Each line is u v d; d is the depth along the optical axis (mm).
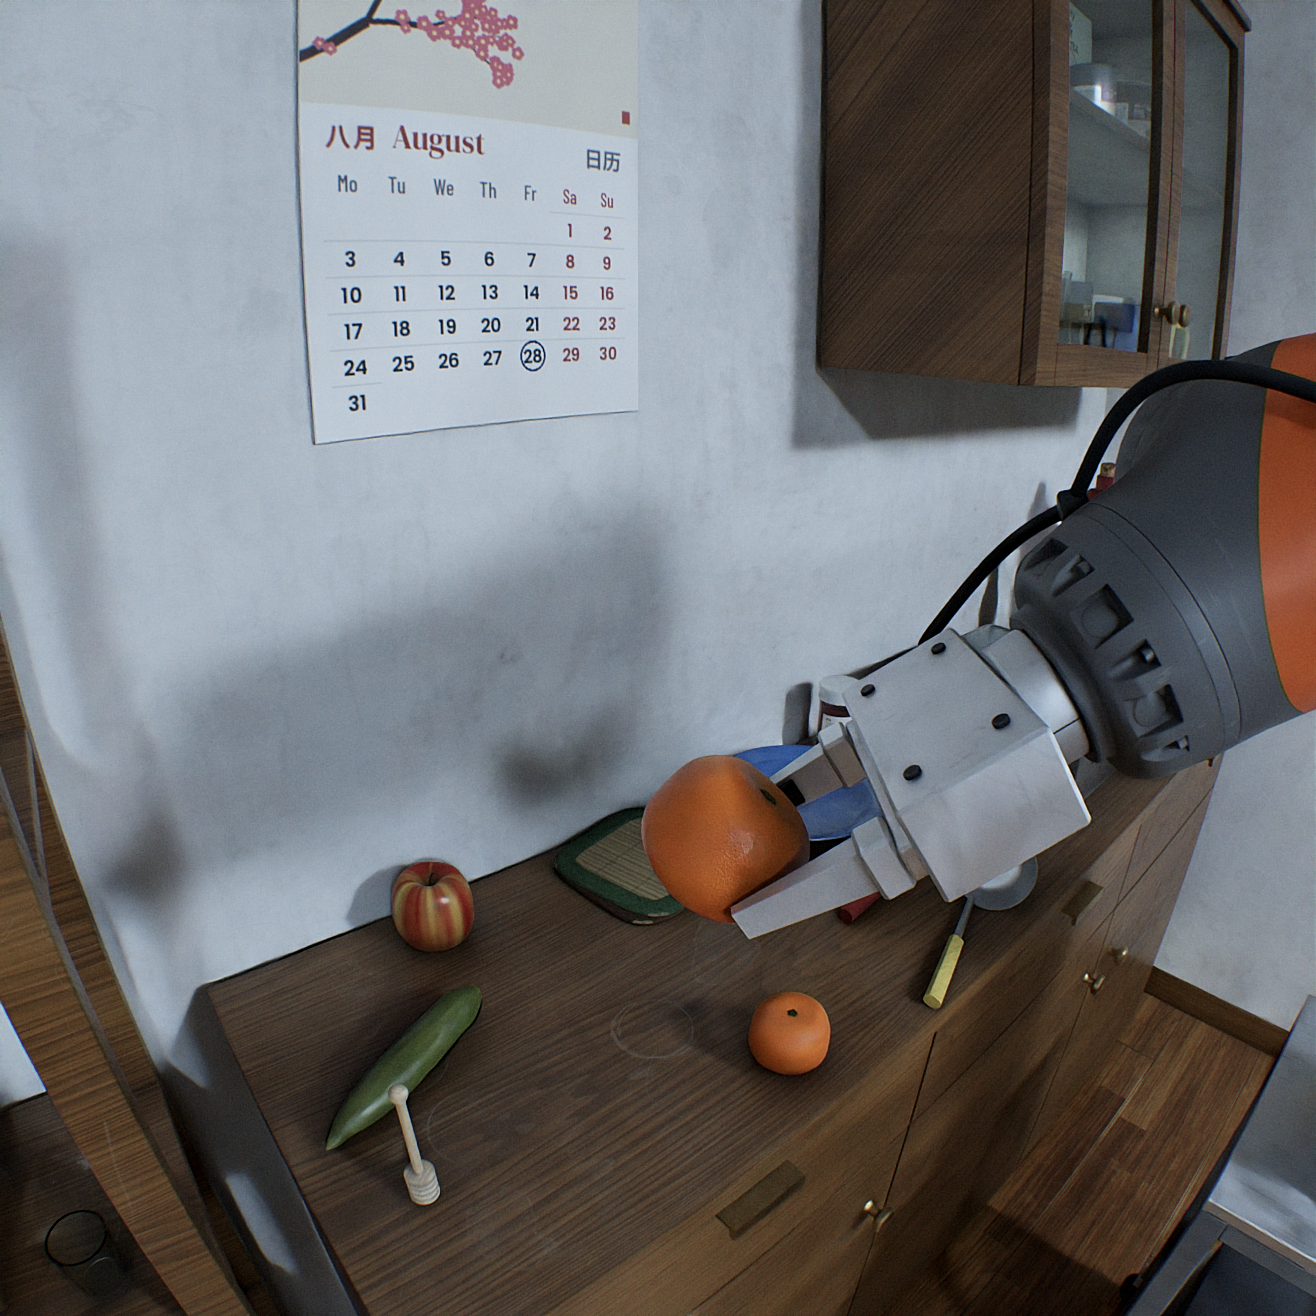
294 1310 840
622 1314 501
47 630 524
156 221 493
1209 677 233
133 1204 362
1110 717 257
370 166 571
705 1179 509
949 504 1228
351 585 673
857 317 879
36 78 409
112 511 534
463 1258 449
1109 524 258
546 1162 522
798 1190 618
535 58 621
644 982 695
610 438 799
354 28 524
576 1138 542
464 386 681
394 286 615
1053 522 316
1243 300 1265
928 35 710
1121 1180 1264
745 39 752
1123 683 243
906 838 258
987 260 743
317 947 722
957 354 798
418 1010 656
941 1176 916
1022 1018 891
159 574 568
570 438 770
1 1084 563
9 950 298
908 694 310
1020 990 842
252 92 502
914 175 775
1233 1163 617
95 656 552
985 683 282
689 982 695
